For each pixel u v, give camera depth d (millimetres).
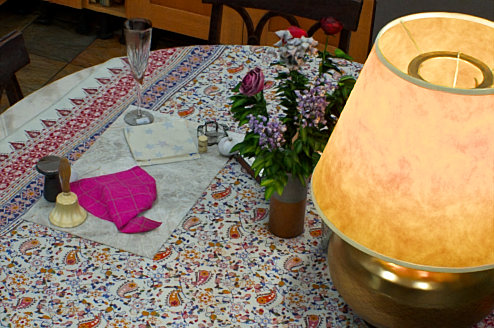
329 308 2220
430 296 1987
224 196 2509
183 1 4284
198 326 2160
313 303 2230
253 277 2286
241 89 2221
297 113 2325
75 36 4616
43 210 2433
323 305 2227
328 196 1969
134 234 2379
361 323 2188
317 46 4148
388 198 1864
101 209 2443
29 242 2336
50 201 2445
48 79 4325
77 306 2191
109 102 2811
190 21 4311
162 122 2723
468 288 1999
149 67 2964
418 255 1872
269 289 2258
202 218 2439
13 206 2443
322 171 2009
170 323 2164
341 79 2201
